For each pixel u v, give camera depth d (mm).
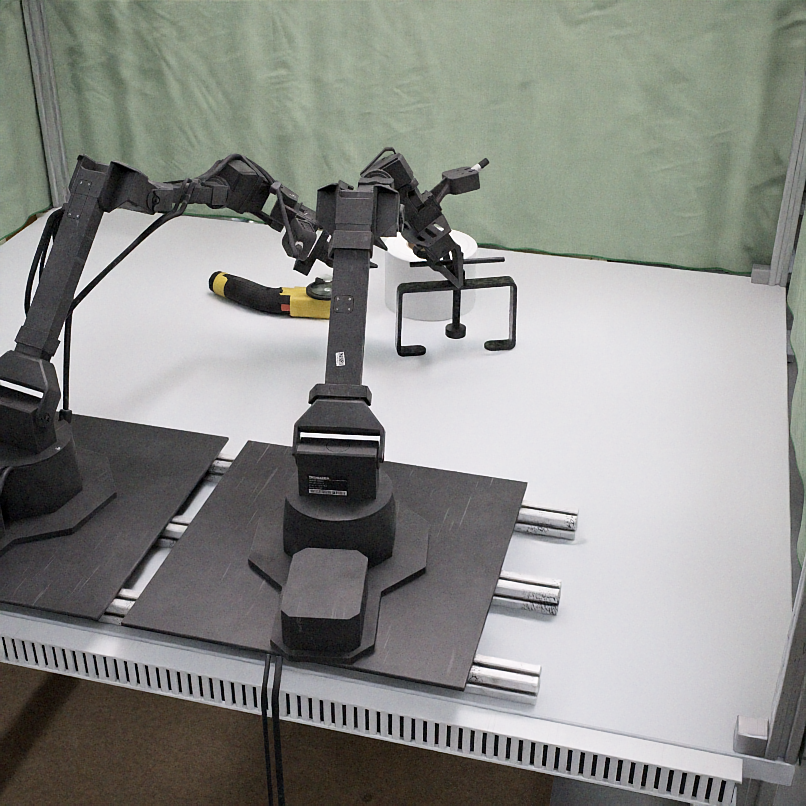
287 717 1286
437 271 1786
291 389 1800
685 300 2064
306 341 1932
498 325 1982
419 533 1420
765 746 1174
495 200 2219
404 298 1987
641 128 2076
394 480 1530
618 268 2178
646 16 1982
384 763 2196
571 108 2088
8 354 1439
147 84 2286
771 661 1299
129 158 2370
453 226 2263
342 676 1279
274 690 1208
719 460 1637
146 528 1442
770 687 1266
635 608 1374
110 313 2017
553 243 2219
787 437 1688
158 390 1797
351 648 1244
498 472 1611
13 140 2267
